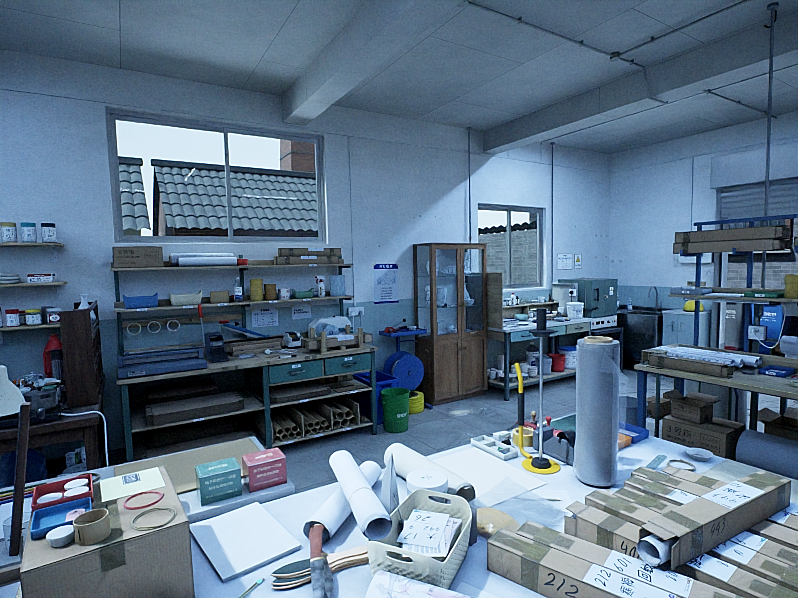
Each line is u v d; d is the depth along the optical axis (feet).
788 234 9.088
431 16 8.014
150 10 8.944
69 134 11.029
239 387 13.542
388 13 8.219
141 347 12.129
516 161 18.891
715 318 18.371
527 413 15.041
